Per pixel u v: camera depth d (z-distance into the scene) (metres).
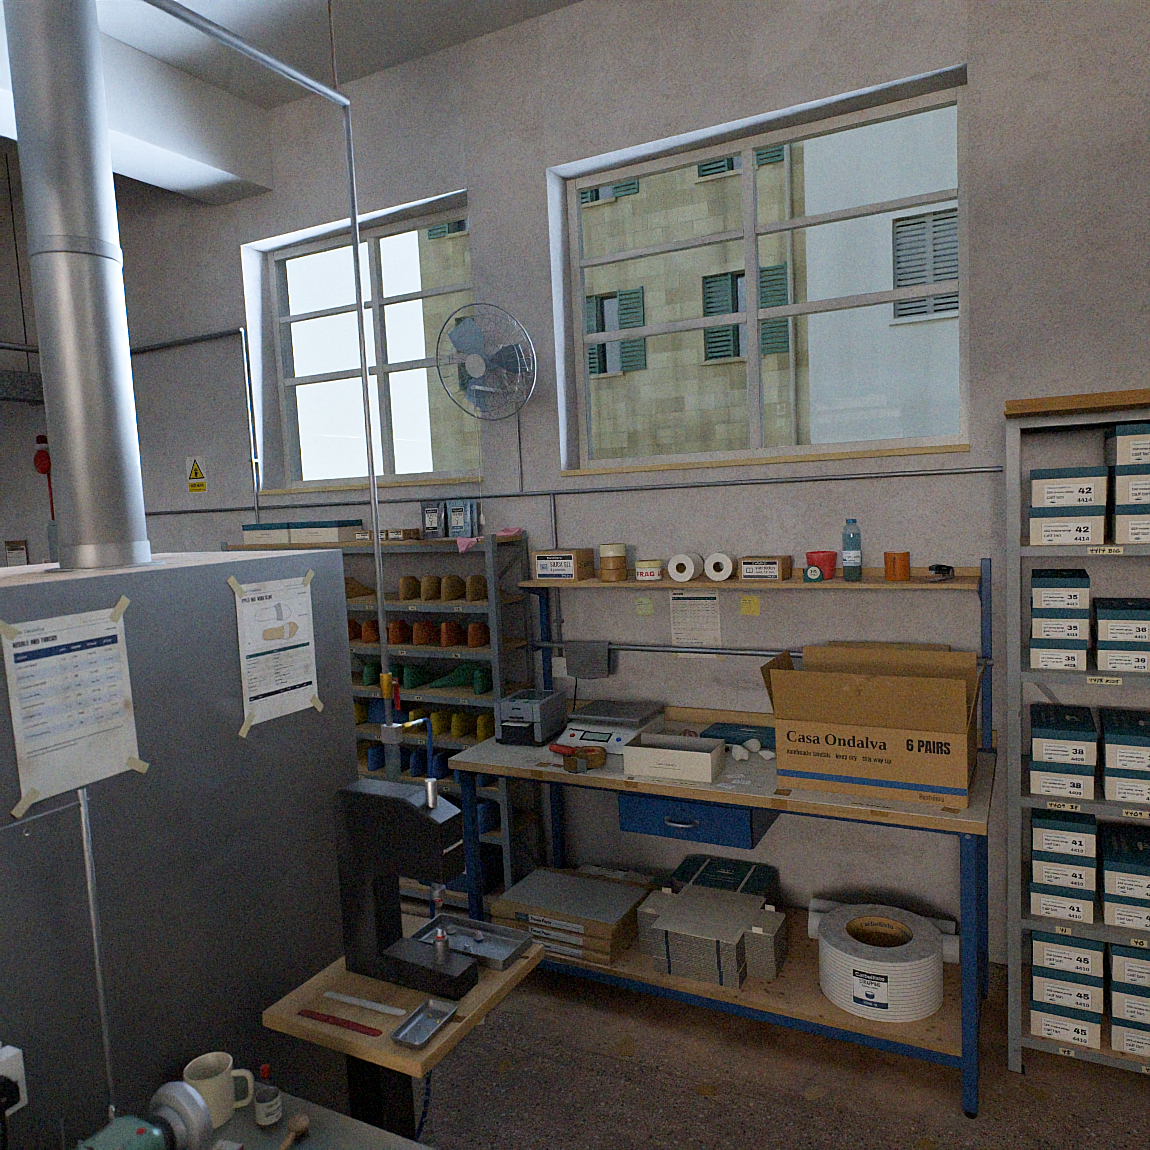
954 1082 2.661
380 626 2.114
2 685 1.393
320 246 4.443
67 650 1.485
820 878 3.395
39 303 1.685
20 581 1.489
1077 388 2.827
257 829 1.850
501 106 3.687
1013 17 2.802
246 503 4.633
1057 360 2.845
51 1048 1.462
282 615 1.910
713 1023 3.015
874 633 3.204
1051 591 2.569
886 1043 2.600
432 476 4.269
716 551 3.452
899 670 2.865
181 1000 1.685
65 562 1.725
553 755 3.184
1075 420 2.438
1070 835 2.600
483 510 3.942
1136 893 2.525
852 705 2.588
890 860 3.263
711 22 3.246
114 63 3.570
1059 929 2.593
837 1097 2.622
